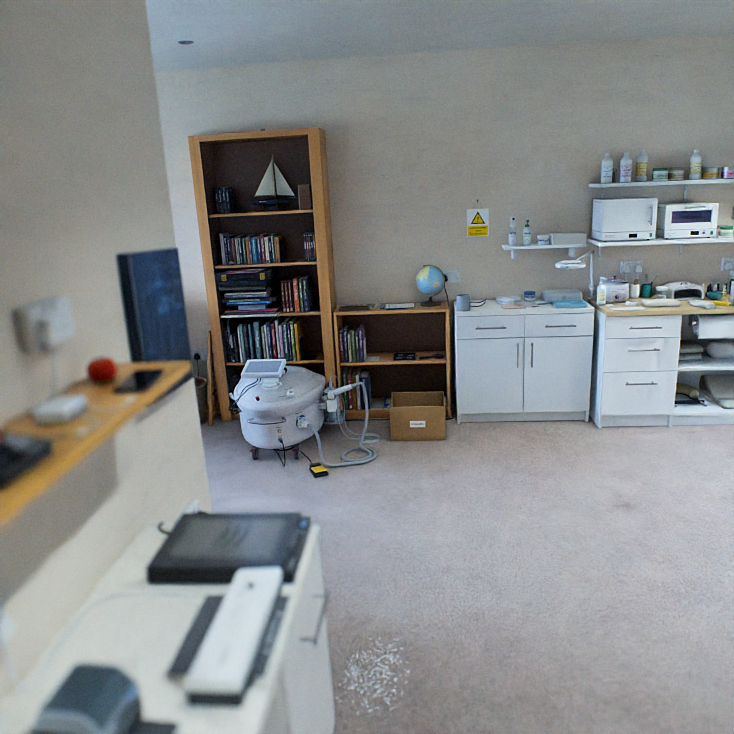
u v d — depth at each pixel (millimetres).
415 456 3908
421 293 4570
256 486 3622
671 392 4053
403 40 3747
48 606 1298
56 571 1332
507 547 2893
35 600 1256
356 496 3447
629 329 3921
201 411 4616
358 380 4511
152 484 1816
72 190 1432
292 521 1644
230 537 1582
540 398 4264
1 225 1184
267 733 1325
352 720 1992
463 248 4454
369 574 2749
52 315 1289
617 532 2960
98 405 1259
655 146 4154
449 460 3827
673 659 2161
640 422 4178
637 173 4069
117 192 1647
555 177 4265
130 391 1326
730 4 3182
